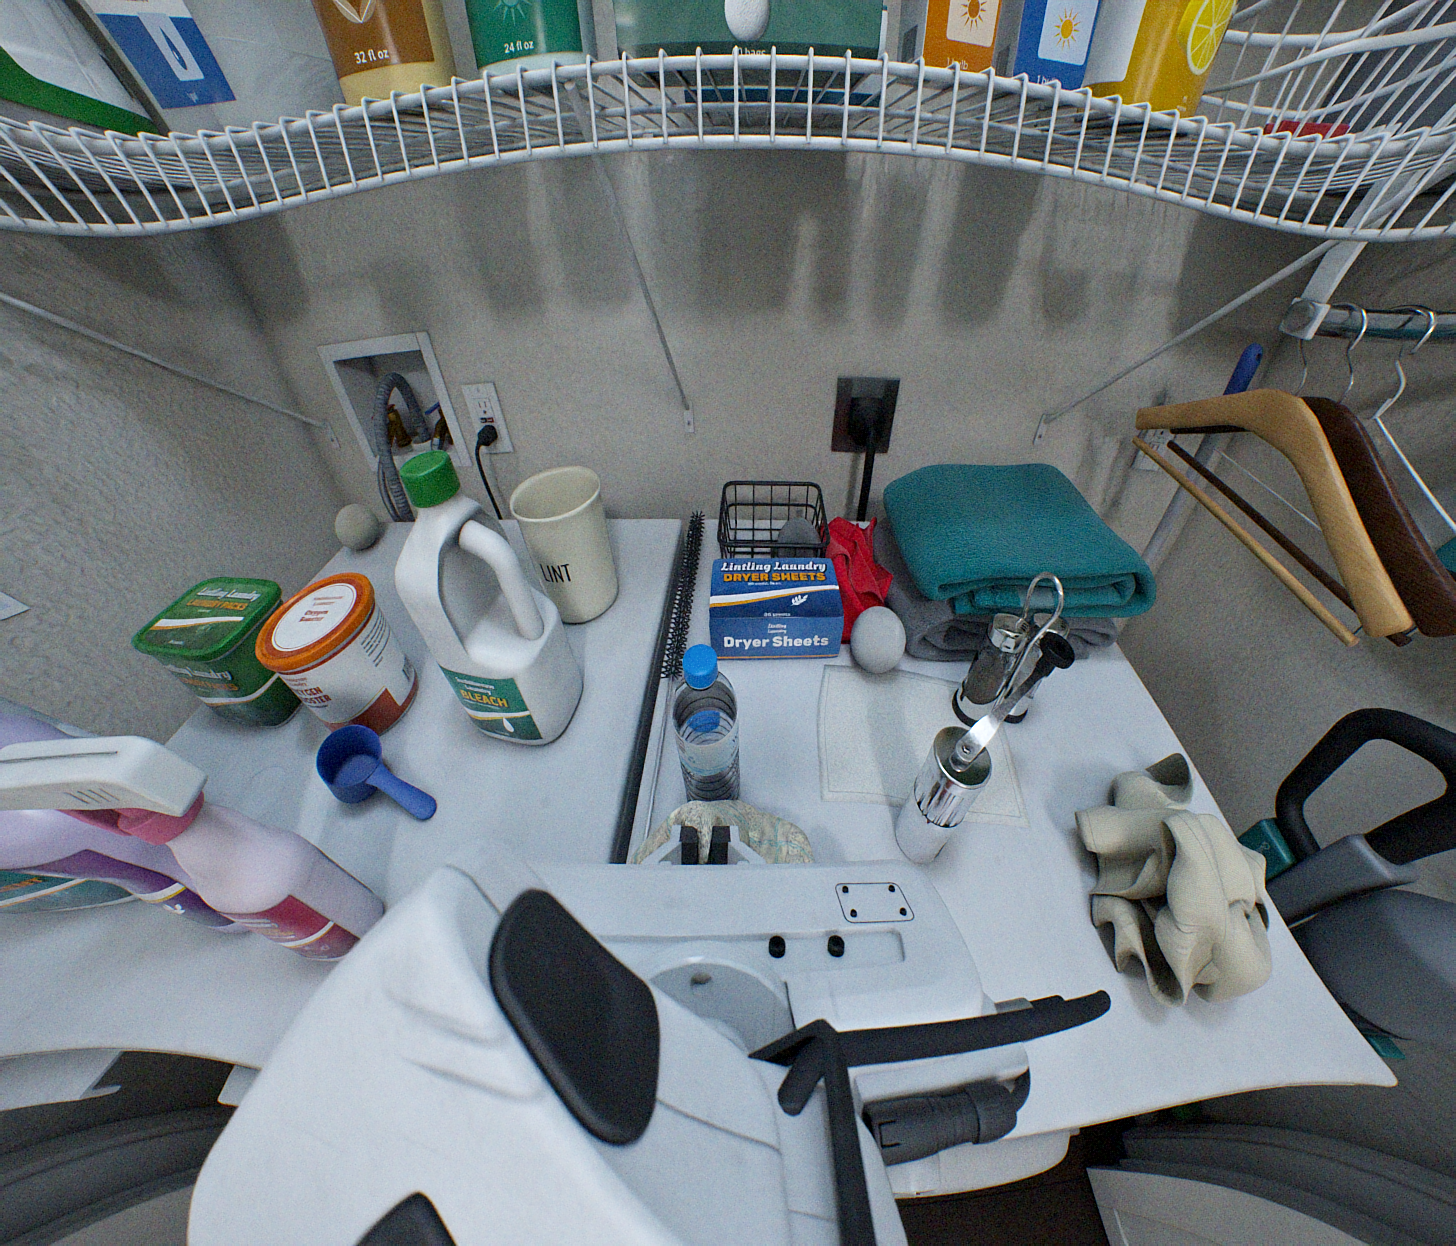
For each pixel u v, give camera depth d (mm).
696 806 226
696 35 259
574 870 160
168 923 310
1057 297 629
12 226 269
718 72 293
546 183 563
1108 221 560
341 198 552
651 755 452
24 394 404
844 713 487
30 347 408
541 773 436
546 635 416
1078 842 382
